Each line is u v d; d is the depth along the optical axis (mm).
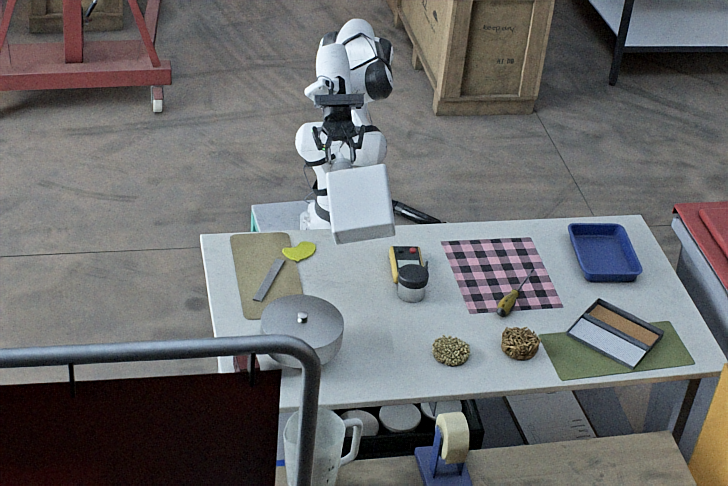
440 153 5324
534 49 5428
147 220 4754
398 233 3470
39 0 5757
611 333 3186
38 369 4041
